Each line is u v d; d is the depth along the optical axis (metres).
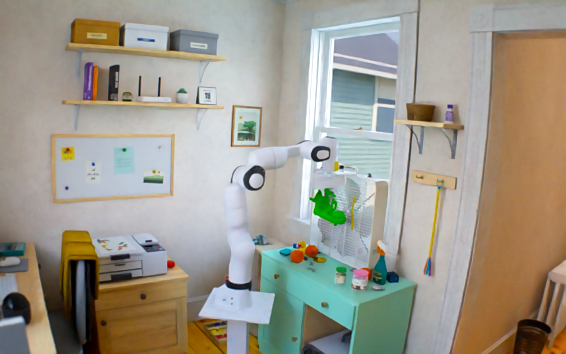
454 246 1.942
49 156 2.231
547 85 2.271
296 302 2.237
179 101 2.532
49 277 2.313
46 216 2.264
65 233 1.931
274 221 3.249
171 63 2.594
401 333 2.143
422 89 2.086
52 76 2.167
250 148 3.050
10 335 0.920
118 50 2.229
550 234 2.703
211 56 2.541
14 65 2.022
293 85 2.988
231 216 1.937
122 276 2.147
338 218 2.206
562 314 2.539
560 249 2.964
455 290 1.931
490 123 1.780
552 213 2.651
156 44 2.333
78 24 2.043
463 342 2.007
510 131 1.991
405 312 2.125
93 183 2.406
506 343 2.502
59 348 1.647
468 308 1.954
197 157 2.812
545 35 1.576
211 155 2.873
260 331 2.563
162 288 2.276
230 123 2.921
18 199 2.149
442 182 1.991
